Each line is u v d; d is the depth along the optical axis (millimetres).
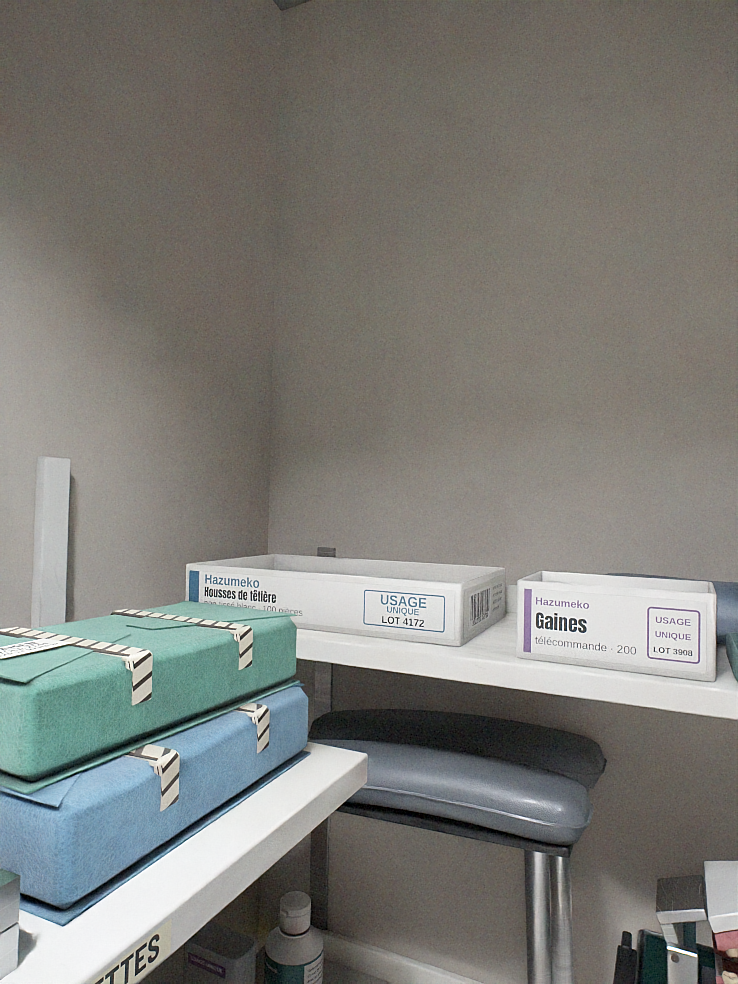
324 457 833
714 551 641
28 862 292
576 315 705
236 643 424
